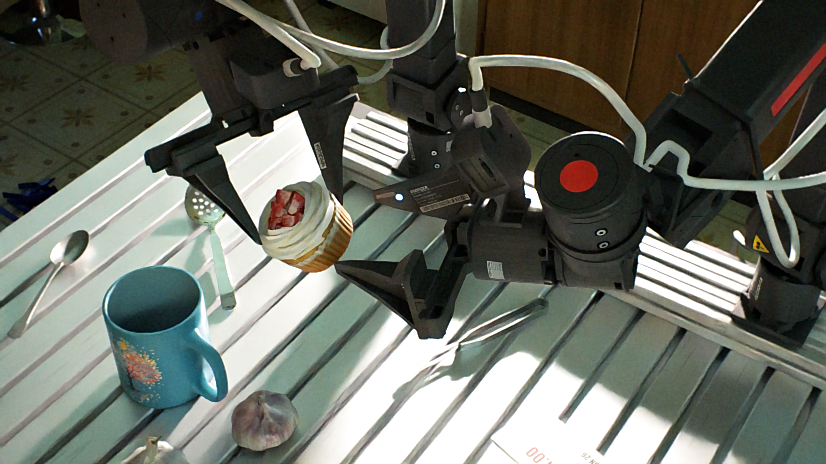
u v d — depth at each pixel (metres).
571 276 0.729
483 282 1.129
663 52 2.167
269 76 0.701
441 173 0.817
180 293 1.015
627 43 2.206
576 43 2.282
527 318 1.082
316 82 0.725
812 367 1.017
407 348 1.061
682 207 0.720
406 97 1.114
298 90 0.718
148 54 0.723
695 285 1.085
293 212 0.808
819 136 0.893
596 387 1.027
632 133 0.746
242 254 1.157
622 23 2.186
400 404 1.026
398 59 1.085
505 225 0.738
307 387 1.025
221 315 1.092
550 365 1.063
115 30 0.720
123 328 1.013
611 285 0.725
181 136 0.778
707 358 1.055
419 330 0.741
